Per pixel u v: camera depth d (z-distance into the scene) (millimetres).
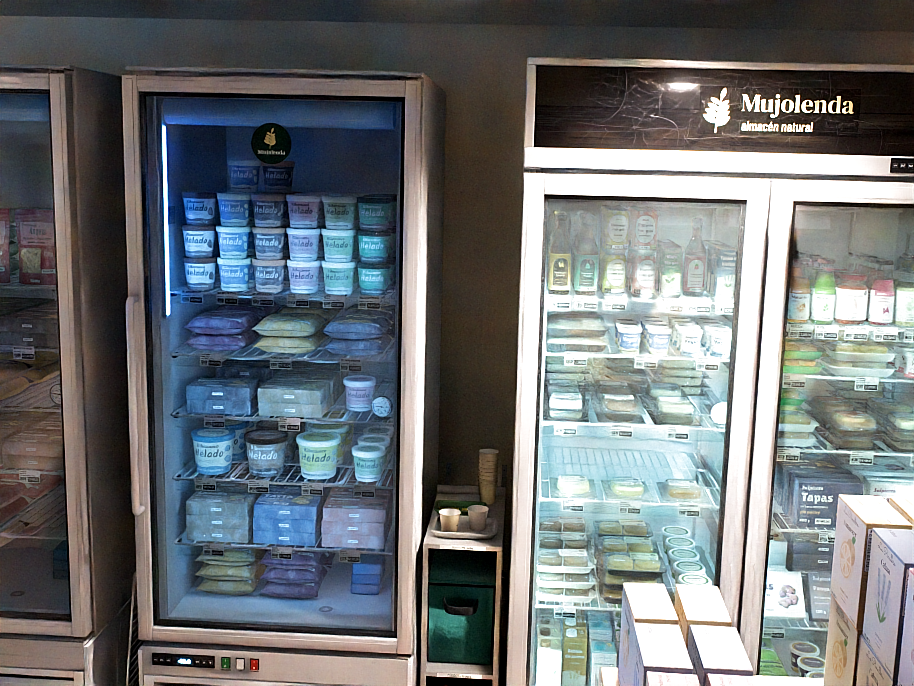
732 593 2793
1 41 3604
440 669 3008
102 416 3057
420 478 3018
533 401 2792
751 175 2717
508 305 3646
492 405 3710
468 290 3646
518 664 2917
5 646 3023
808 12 3047
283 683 2987
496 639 2961
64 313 2839
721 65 2617
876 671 1406
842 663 1551
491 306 3650
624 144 2664
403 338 2794
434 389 3409
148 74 2780
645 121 2634
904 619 1314
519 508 2841
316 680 2979
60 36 3588
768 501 2797
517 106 3530
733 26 3392
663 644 1427
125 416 3236
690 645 1480
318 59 3546
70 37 3587
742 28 3435
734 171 2660
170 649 2991
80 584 2973
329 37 3531
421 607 3204
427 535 2992
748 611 2849
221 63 3569
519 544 2858
